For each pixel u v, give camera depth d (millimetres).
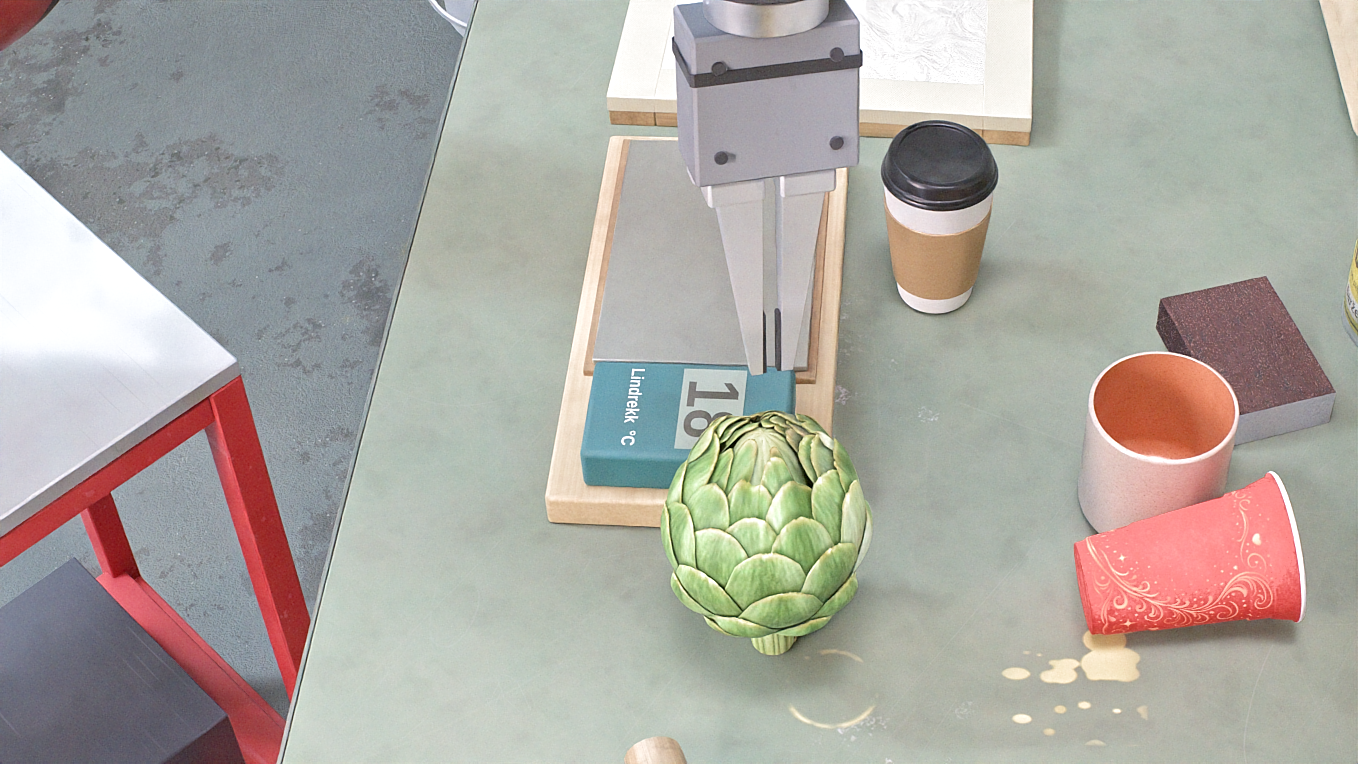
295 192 2673
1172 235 1329
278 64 2853
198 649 1920
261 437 2394
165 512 2325
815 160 943
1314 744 1068
